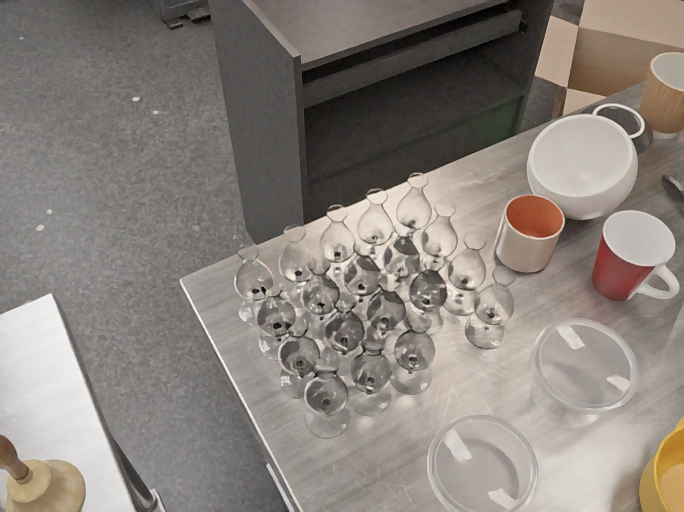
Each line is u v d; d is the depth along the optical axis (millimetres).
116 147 2318
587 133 983
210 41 2698
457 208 1003
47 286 1959
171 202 2163
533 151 949
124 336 1858
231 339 863
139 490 1232
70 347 808
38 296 1937
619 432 788
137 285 1964
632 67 2291
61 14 2819
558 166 1015
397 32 1201
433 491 745
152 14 2816
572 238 969
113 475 713
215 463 1641
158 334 1863
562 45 2158
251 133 1530
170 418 1712
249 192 1778
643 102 1083
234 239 2071
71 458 723
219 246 2054
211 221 2115
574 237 970
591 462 766
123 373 1788
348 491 745
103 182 2216
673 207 1008
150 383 1771
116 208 2146
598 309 894
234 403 1739
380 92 1524
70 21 2786
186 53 2648
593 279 912
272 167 1491
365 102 1502
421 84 1543
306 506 734
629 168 888
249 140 1569
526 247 880
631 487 748
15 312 838
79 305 1919
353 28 1204
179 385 1769
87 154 2297
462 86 1540
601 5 2253
